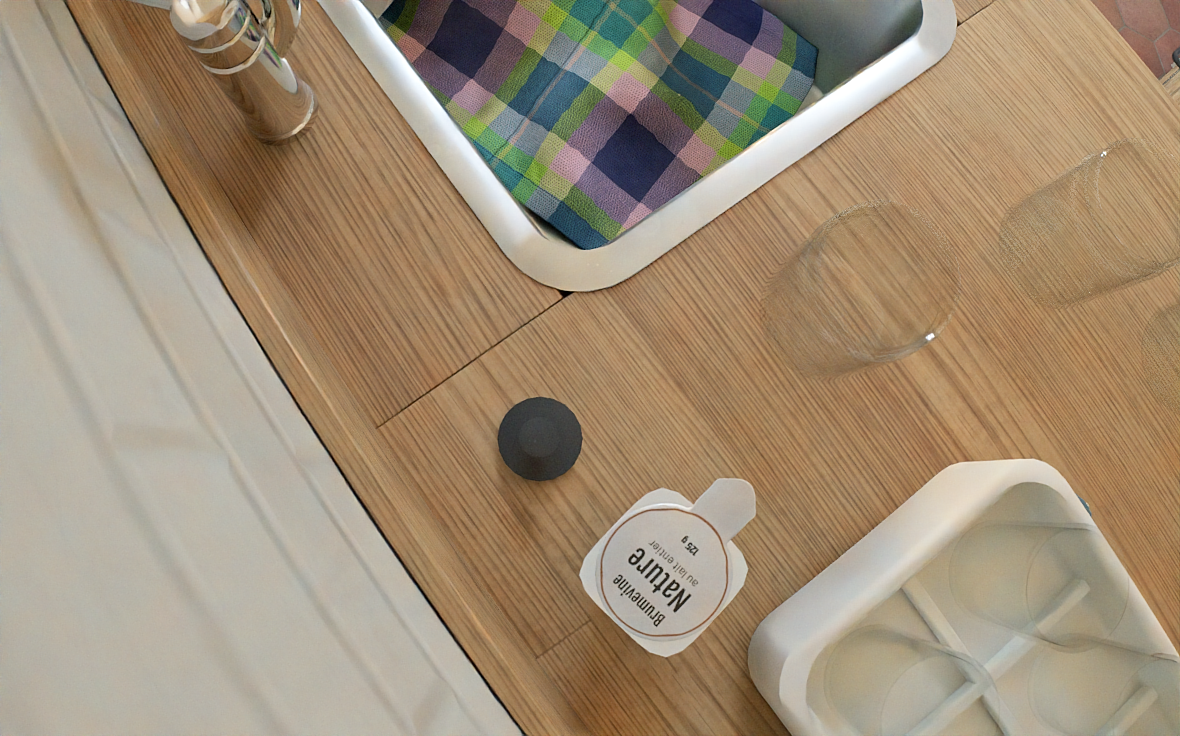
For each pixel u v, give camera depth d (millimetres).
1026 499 363
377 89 459
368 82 460
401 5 658
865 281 435
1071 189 448
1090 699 346
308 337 406
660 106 617
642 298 433
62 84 303
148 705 118
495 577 402
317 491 296
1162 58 1474
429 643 296
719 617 398
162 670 129
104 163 297
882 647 354
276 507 242
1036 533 364
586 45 627
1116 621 342
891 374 424
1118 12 1496
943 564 362
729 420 419
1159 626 323
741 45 658
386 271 436
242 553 196
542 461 407
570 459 408
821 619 332
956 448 415
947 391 422
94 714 105
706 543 340
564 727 336
